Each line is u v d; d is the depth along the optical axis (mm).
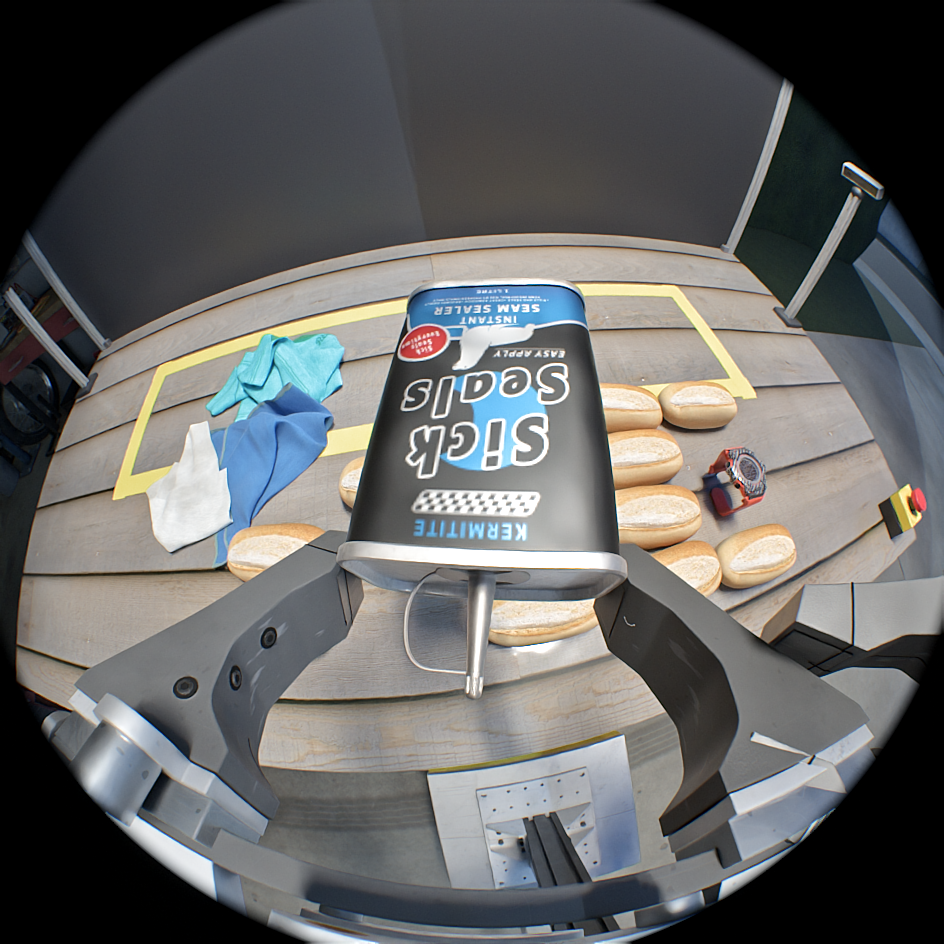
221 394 468
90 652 272
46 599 296
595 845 380
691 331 517
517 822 411
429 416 97
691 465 394
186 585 332
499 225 646
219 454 416
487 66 344
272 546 311
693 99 361
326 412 424
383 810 747
